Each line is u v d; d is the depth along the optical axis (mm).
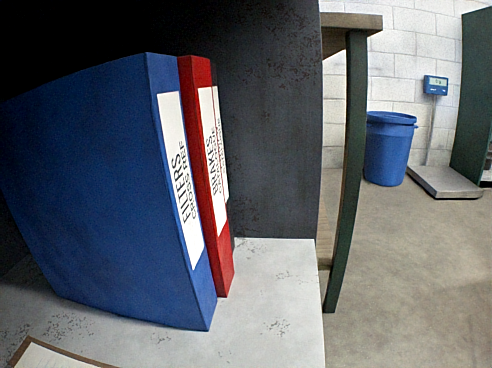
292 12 292
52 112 180
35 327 260
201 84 231
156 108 171
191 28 322
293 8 289
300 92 342
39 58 370
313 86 335
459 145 1642
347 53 460
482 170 1369
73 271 277
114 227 225
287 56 322
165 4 308
